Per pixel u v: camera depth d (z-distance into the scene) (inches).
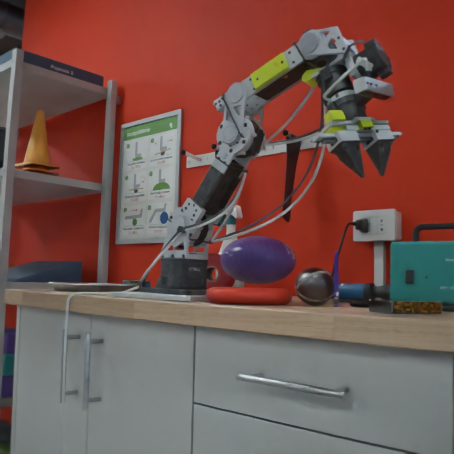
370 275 57.31
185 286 46.44
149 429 43.45
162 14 85.17
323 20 64.50
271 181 67.40
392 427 30.15
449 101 53.38
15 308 107.18
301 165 64.63
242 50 72.87
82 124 97.30
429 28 55.46
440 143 53.61
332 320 31.65
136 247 83.63
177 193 77.93
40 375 55.15
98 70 95.66
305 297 39.88
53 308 51.74
